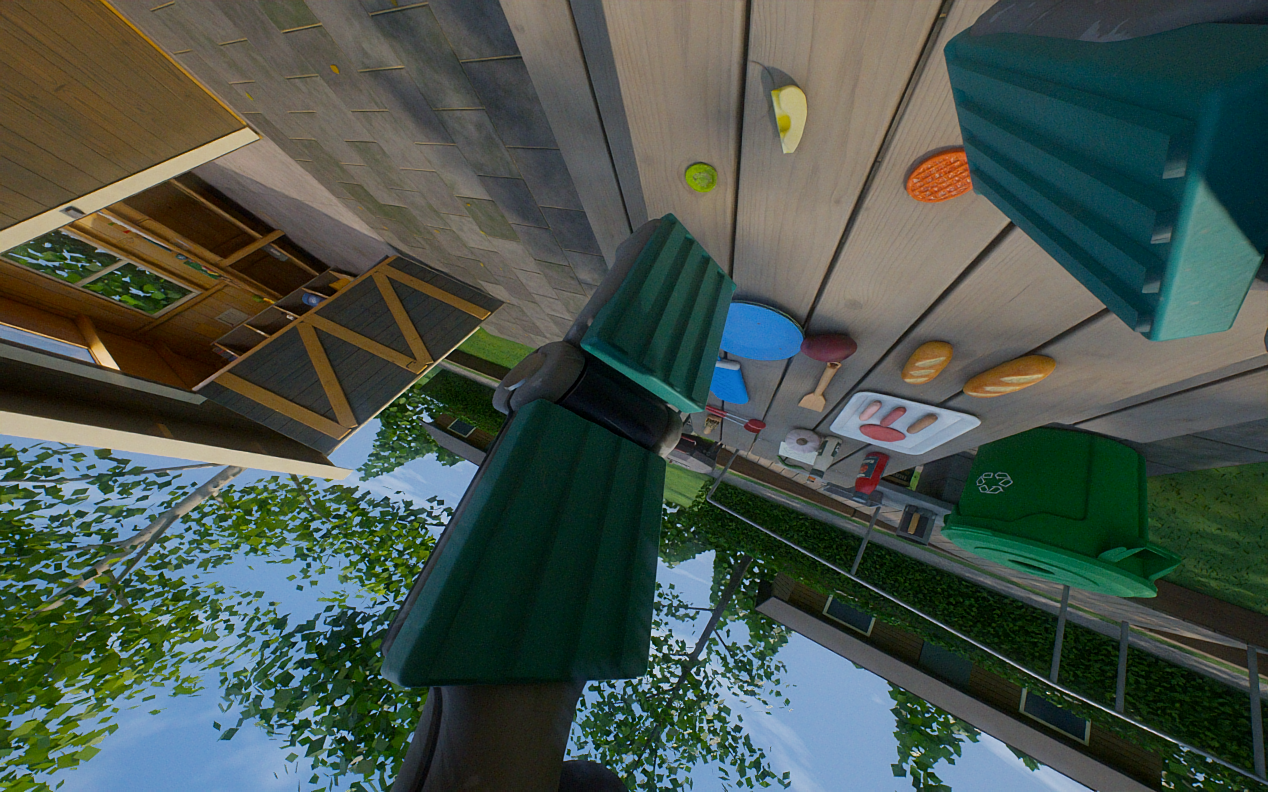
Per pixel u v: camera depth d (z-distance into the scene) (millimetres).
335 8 1188
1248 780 3412
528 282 2539
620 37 360
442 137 1540
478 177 1694
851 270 500
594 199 951
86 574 3387
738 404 1178
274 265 4658
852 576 2927
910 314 527
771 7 294
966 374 593
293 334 2754
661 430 53
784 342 712
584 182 910
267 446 3048
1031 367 492
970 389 582
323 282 4533
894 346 626
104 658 3007
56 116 1680
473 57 1137
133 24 1728
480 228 2122
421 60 1230
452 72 1221
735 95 365
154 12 1589
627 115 432
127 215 3244
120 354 3412
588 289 2252
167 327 4165
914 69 305
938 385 650
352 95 1537
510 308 3222
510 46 1055
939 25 675
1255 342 369
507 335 4152
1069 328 457
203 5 1426
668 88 384
